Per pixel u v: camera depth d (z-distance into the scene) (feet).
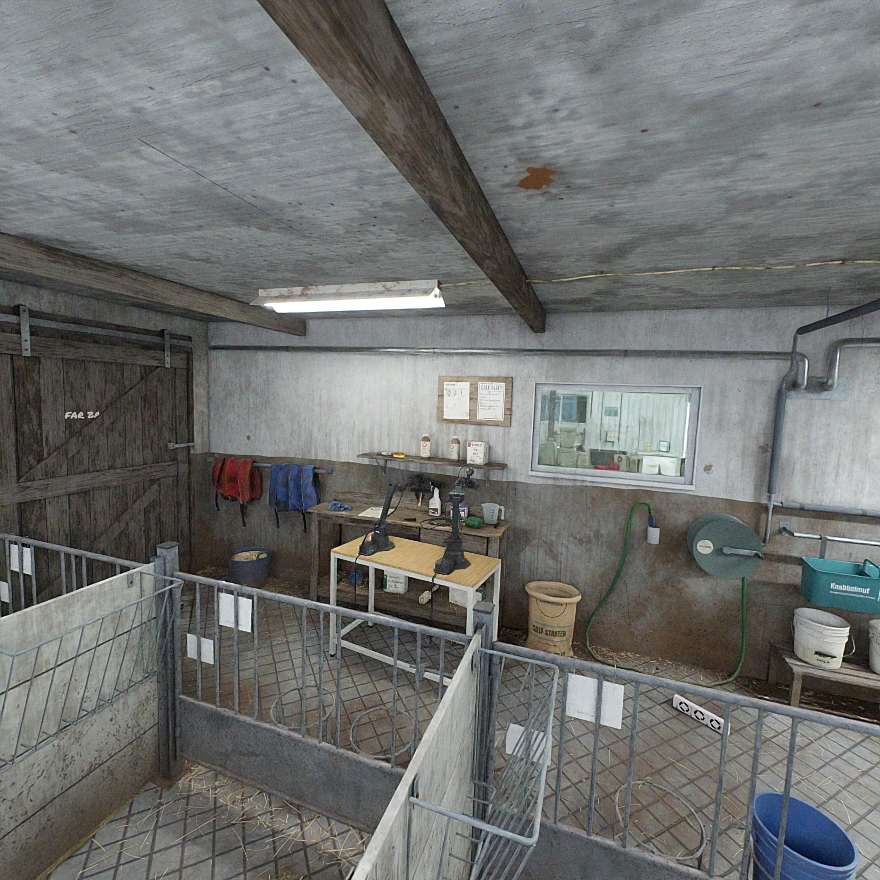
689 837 6.019
